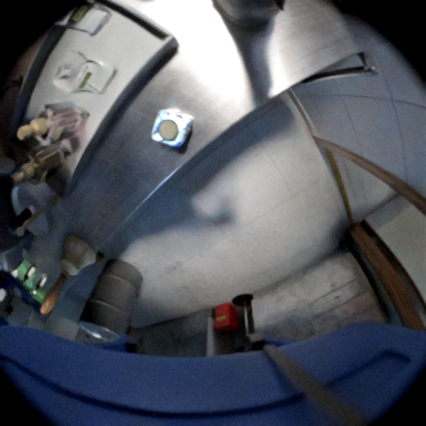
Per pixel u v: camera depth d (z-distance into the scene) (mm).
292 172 1106
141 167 214
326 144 819
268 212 1303
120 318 1287
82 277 1949
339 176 1088
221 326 1857
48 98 135
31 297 532
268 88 154
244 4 67
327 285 1307
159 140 165
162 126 151
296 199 1227
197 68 143
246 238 1457
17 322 579
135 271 1704
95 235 286
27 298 553
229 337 2087
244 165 1096
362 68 165
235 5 70
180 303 2129
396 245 916
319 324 1135
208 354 1646
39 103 136
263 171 1115
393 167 371
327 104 537
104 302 1260
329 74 269
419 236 775
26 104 128
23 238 246
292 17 92
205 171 1128
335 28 87
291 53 124
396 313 710
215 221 1363
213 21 106
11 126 126
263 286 1867
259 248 1523
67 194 211
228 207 1287
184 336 2000
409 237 849
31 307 645
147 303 2189
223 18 103
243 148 1030
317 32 98
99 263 1733
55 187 200
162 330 2342
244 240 1471
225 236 1449
